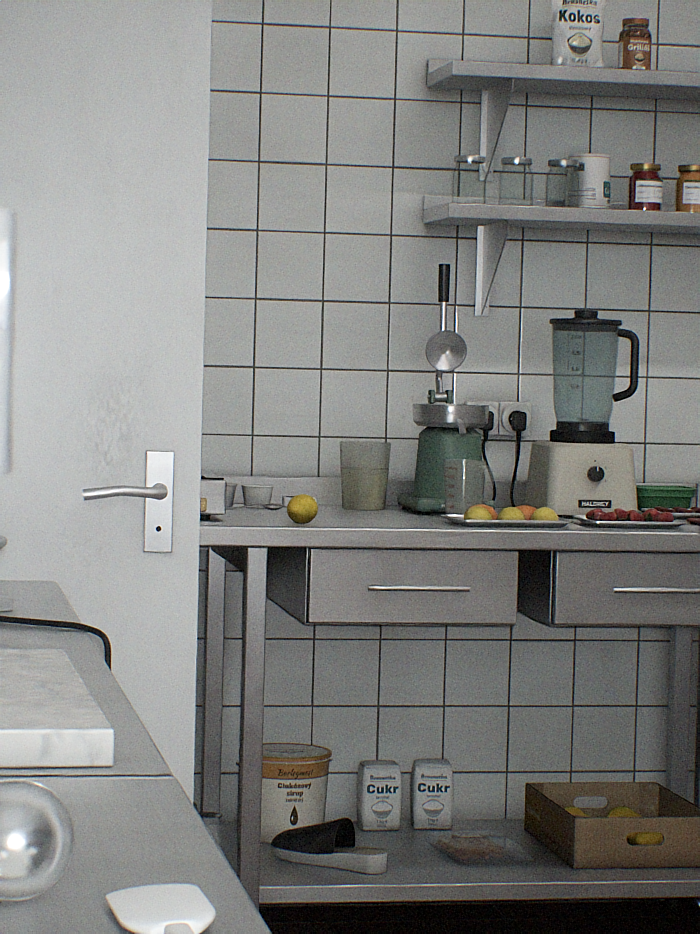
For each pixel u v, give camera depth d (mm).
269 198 5191
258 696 4554
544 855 4933
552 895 4681
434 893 4639
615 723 5388
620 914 5284
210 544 4498
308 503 4597
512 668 5339
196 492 3498
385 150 5231
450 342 5102
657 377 5368
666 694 5407
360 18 5207
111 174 3454
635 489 5009
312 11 5188
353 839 4820
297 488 5214
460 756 5328
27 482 3453
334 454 5244
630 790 5228
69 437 3461
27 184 3433
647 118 5334
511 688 5341
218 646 5150
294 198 5201
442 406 4955
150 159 3463
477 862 4846
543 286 5310
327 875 4686
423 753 5312
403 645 5292
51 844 1399
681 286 5366
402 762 5305
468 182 5268
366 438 5256
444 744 5320
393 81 5227
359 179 5224
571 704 5368
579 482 4978
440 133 5251
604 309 5339
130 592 3488
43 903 1375
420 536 4570
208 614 5143
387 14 5218
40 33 3426
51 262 3444
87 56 3439
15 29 3419
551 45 5287
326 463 5242
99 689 2259
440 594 4608
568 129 5303
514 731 5347
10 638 2643
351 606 4578
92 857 1504
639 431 5365
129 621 3490
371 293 5241
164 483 3484
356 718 5281
